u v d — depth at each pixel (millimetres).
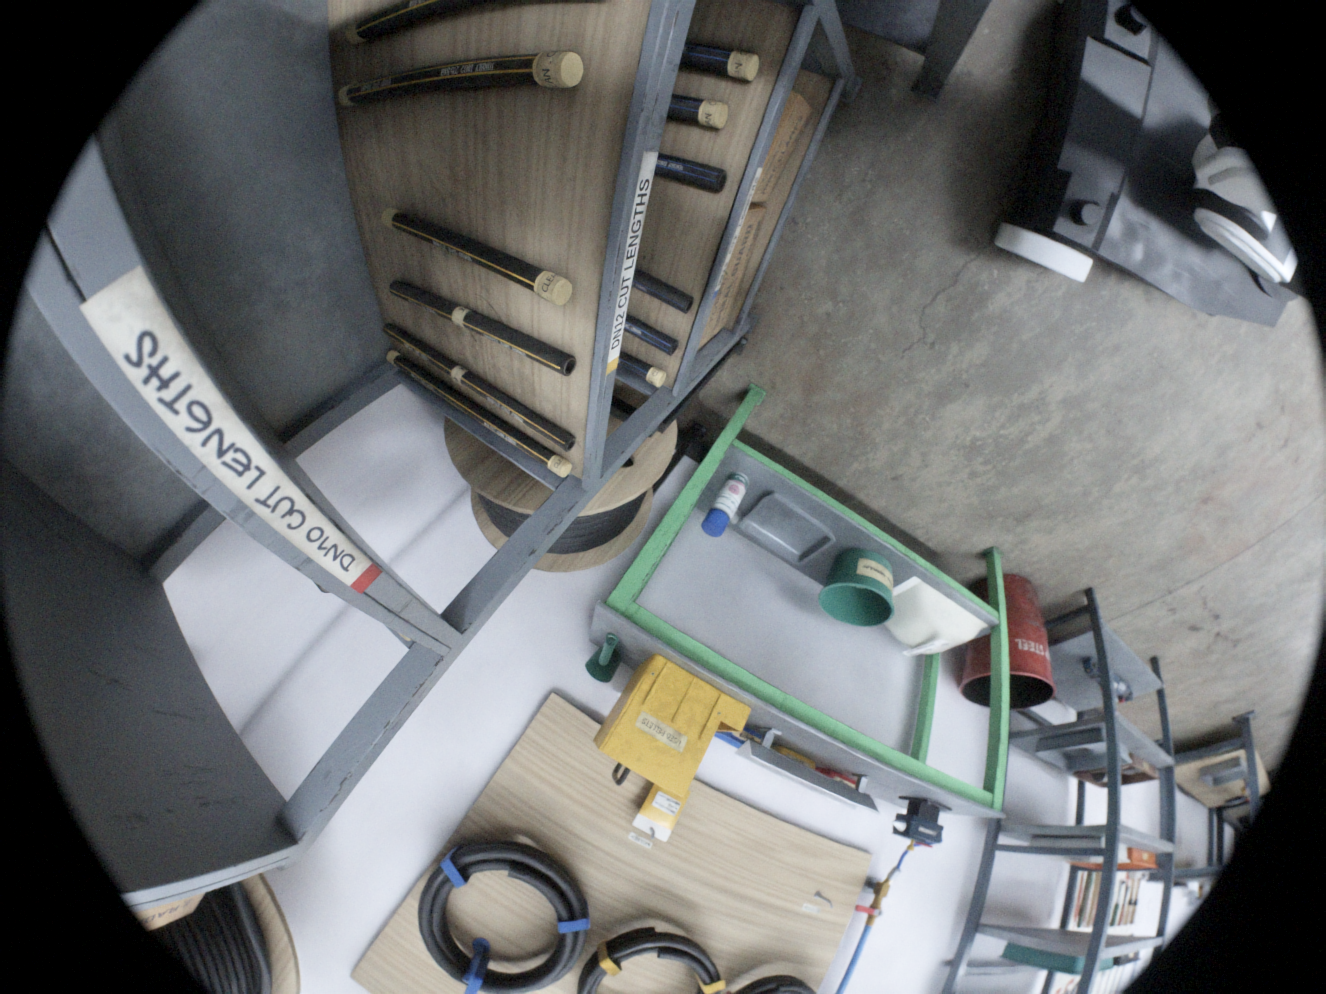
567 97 170
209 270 213
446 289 365
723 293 685
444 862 445
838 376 948
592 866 575
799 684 948
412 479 807
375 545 781
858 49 397
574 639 889
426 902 394
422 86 172
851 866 642
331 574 152
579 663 857
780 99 275
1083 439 633
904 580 918
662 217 448
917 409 879
